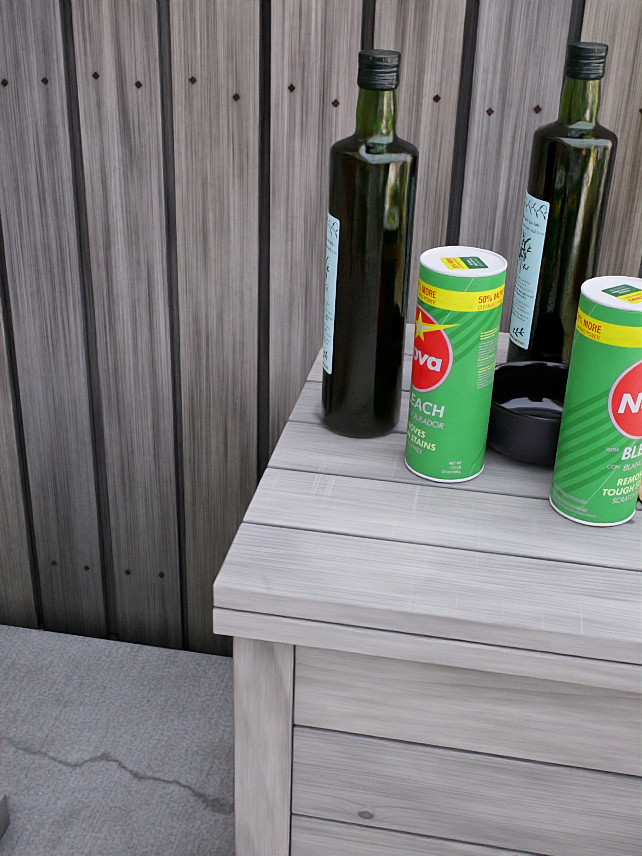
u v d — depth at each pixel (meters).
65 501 1.508
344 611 0.739
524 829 0.828
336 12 1.148
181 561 1.535
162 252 1.310
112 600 1.596
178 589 1.544
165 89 1.235
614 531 0.824
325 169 1.228
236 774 0.849
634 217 1.190
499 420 0.897
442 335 0.824
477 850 0.847
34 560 1.589
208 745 1.385
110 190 1.285
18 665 1.511
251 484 1.440
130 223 1.300
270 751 0.831
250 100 1.209
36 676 1.492
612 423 0.786
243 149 1.236
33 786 1.316
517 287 0.982
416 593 0.747
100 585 1.565
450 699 0.783
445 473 0.876
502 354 1.118
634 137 1.152
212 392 1.387
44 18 1.207
